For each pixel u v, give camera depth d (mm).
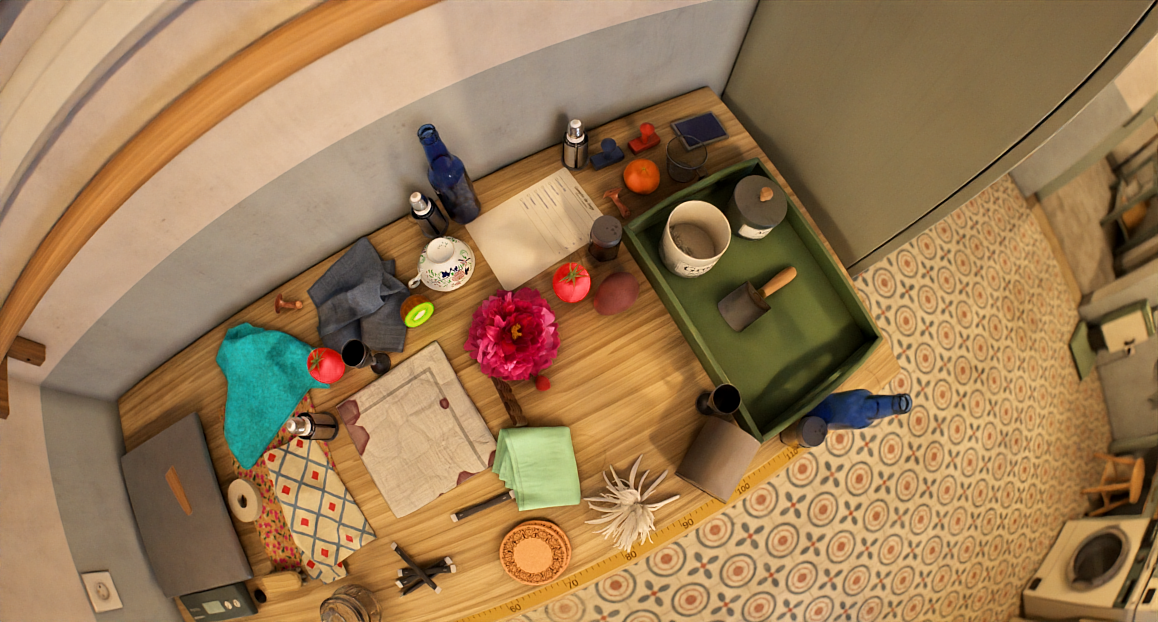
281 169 495
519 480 591
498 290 687
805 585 1224
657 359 665
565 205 749
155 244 431
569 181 764
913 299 1585
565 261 716
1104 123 989
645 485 603
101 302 414
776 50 683
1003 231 1711
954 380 1459
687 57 734
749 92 821
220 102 264
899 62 460
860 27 489
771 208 658
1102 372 1353
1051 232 1726
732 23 689
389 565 552
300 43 273
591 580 554
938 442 1375
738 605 1215
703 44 716
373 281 670
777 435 623
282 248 630
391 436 618
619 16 569
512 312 637
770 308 652
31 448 291
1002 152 364
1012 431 1355
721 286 695
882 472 1353
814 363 652
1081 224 1764
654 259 709
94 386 523
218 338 665
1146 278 917
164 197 389
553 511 590
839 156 676
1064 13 185
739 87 842
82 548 312
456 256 678
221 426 611
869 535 1271
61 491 331
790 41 639
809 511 1323
